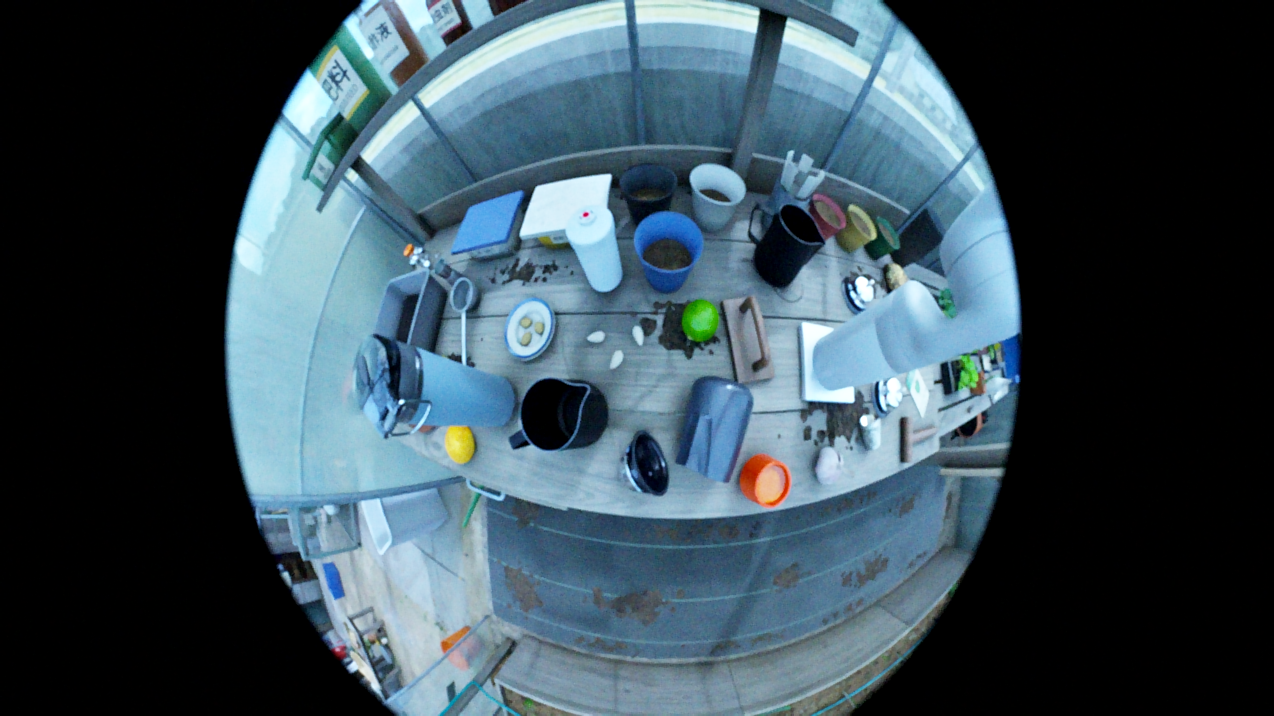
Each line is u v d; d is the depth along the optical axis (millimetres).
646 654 697
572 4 84
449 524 1029
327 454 1118
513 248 436
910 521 546
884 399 245
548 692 424
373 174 285
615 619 797
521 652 637
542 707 363
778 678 360
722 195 380
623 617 797
